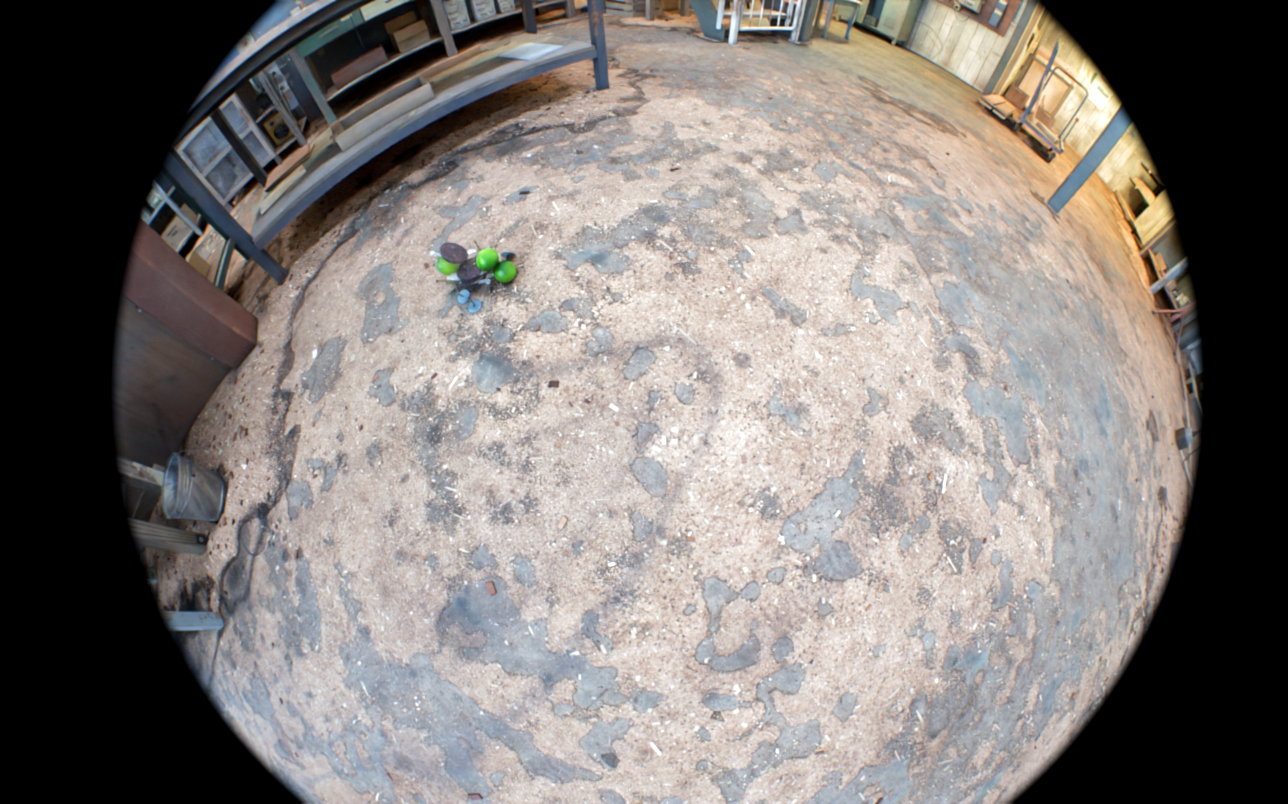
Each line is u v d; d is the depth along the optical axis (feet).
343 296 2.687
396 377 2.348
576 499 2.052
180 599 1.212
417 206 3.137
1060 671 1.228
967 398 2.297
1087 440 2.103
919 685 1.496
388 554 1.856
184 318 1.461
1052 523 1.833
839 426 2.222
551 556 1.920
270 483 1.959
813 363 2.396
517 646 1.696
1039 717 1.076
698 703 1.578
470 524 1.972
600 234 2.844
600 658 1.691
